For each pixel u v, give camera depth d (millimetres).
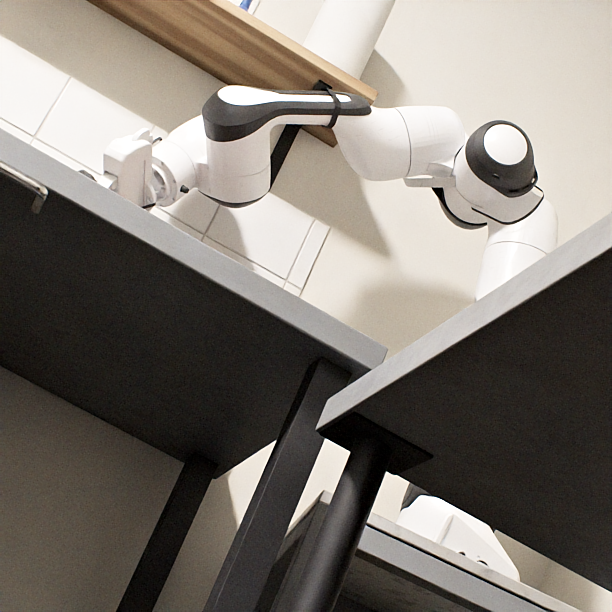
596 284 840
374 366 1350
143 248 1308
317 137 2144
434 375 1053
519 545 2050
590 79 2416
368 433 1210
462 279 2168
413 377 1072
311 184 2116
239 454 1749
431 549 1522
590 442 1047
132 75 2056
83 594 1773
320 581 1149
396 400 1126
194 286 1339
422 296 2128
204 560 1852
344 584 1787
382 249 2128
